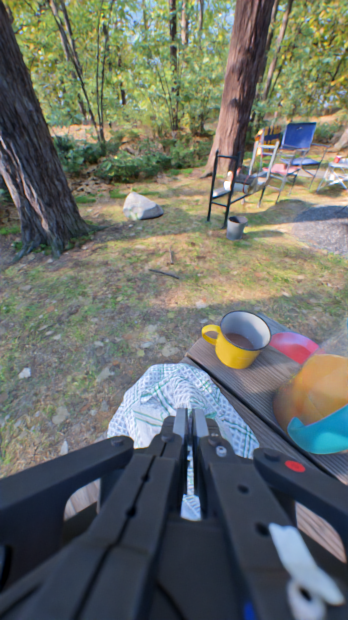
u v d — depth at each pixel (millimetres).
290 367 354
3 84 1403
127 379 1099
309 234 2259
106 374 1124
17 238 2436
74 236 2340
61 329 1374
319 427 155
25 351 1255
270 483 55
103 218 2811
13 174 1775
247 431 271
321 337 1255
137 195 2676
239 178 2387
